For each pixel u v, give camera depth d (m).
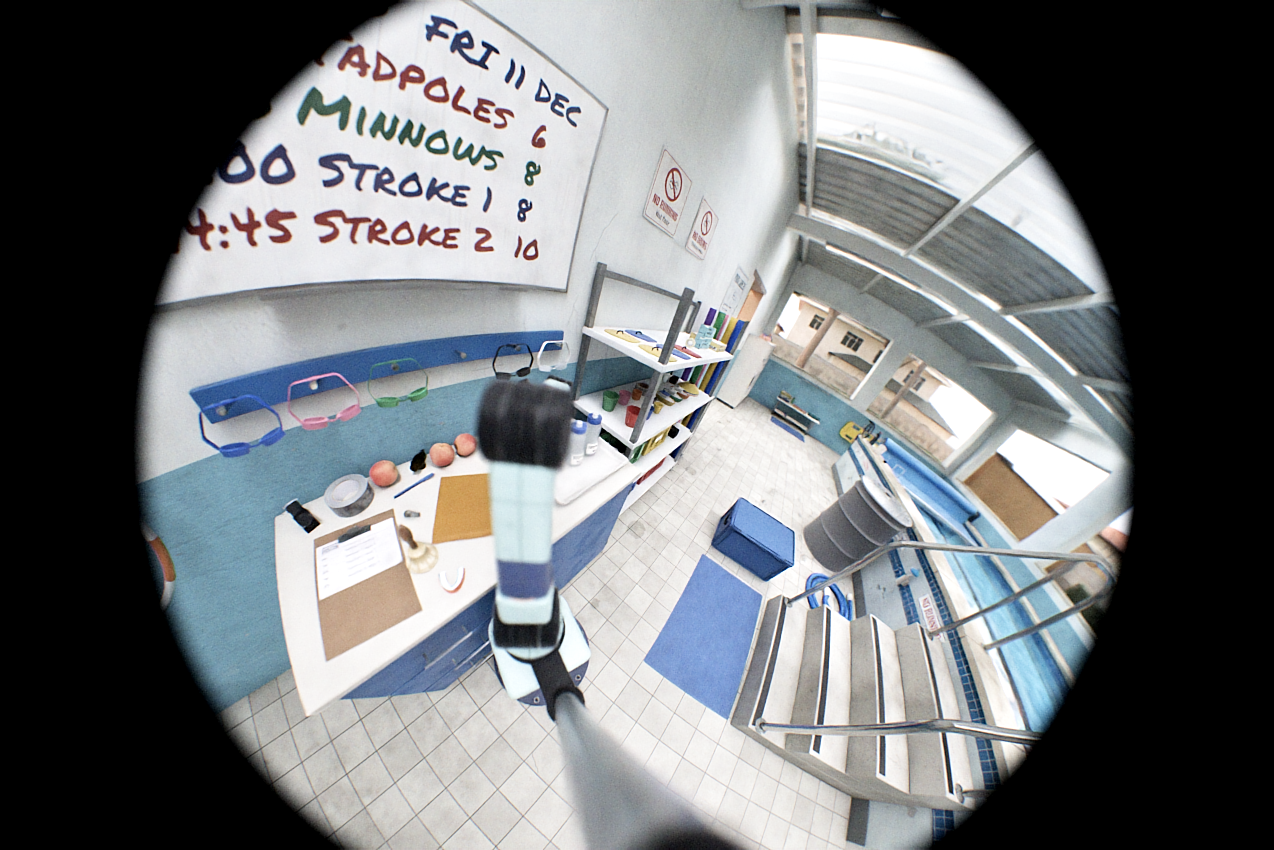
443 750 0.491
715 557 1.700
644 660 1.033
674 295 1.277
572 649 0.471
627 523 1.731
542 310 0.752
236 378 0.185
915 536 1.406
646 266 0.999
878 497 1.614
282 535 0.309
